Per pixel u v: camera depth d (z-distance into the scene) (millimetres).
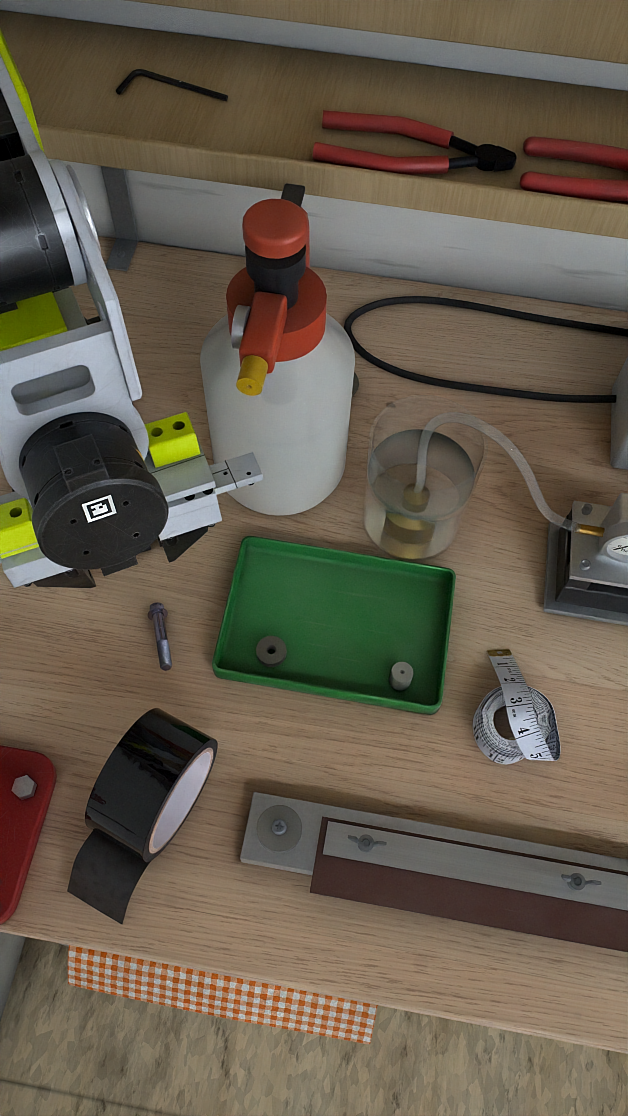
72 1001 1433
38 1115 1360
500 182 684
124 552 435
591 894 648
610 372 907
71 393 417
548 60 732
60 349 388
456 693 743
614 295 935
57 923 653
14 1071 1386
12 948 1416
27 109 415
